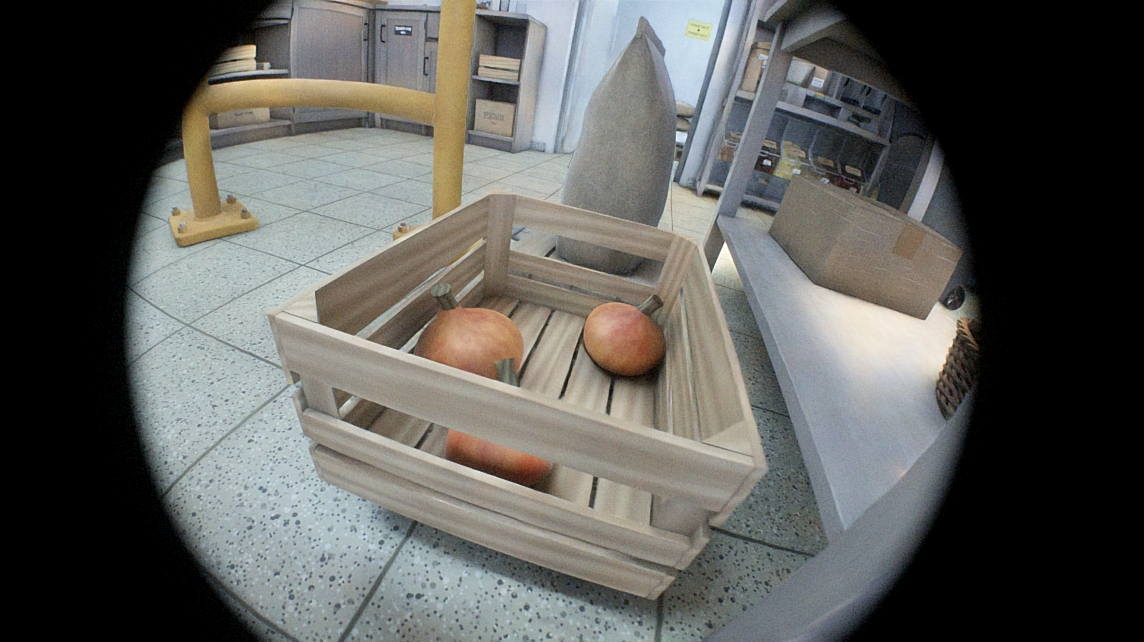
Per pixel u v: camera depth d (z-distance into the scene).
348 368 0.247
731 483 0.215
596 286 0.643
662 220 1.780
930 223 1.430
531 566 0.408
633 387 0.539
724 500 0.223
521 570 0.403
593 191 0.731
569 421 0.220
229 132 1.746
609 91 0.644
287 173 1.485
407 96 0.930
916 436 0.333
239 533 0.364
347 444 0.297
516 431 0.236
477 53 2.400
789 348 0.439
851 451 0.302
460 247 0.521
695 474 0.218
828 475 0.276
